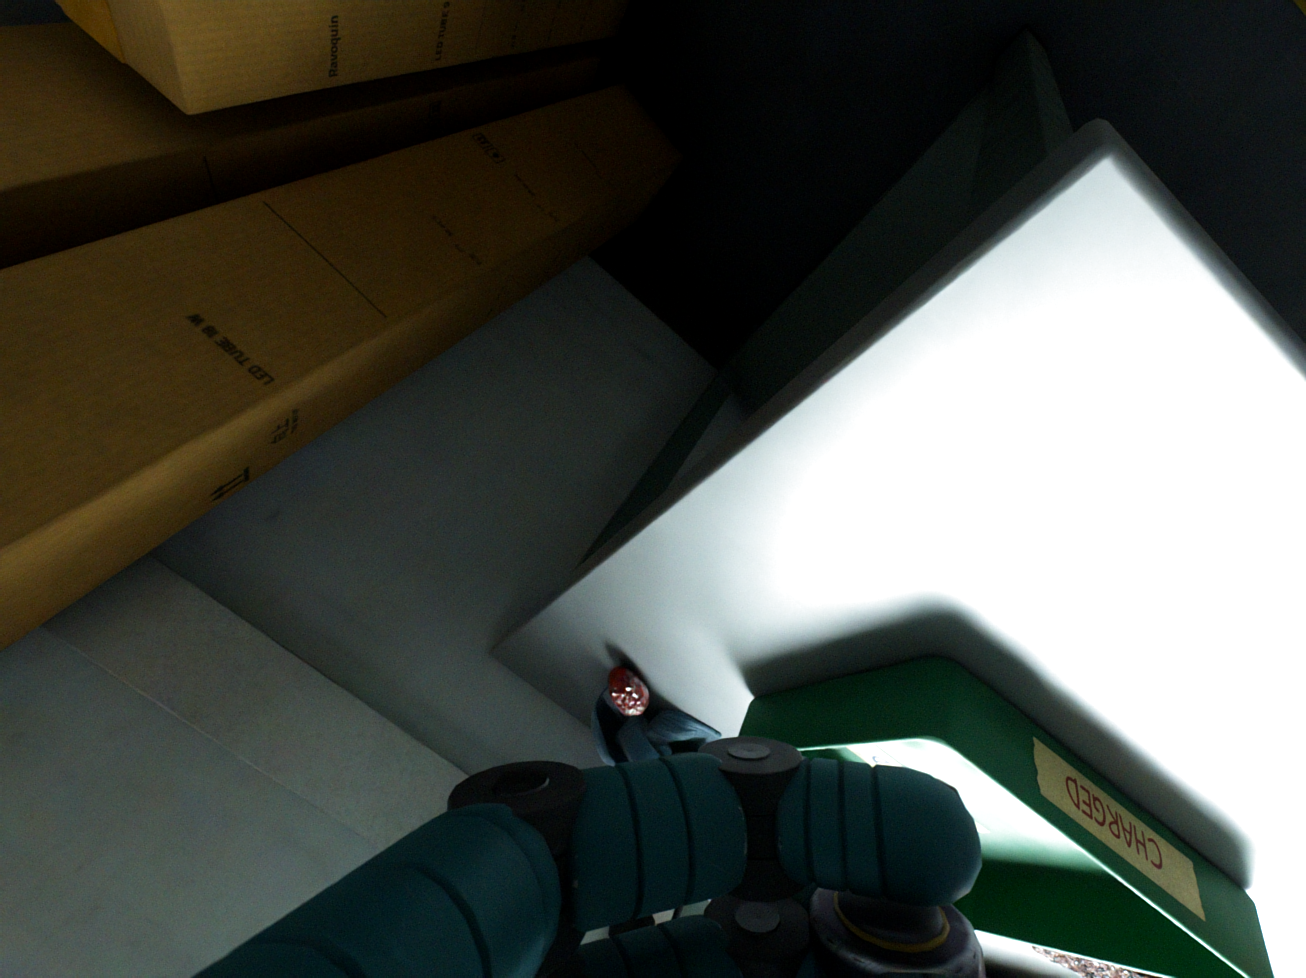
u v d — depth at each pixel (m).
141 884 0.377
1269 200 0.604
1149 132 0.610
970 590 0.189
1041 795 0.200
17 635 0.359
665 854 0.100
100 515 0.323
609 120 0.762
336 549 0.531
